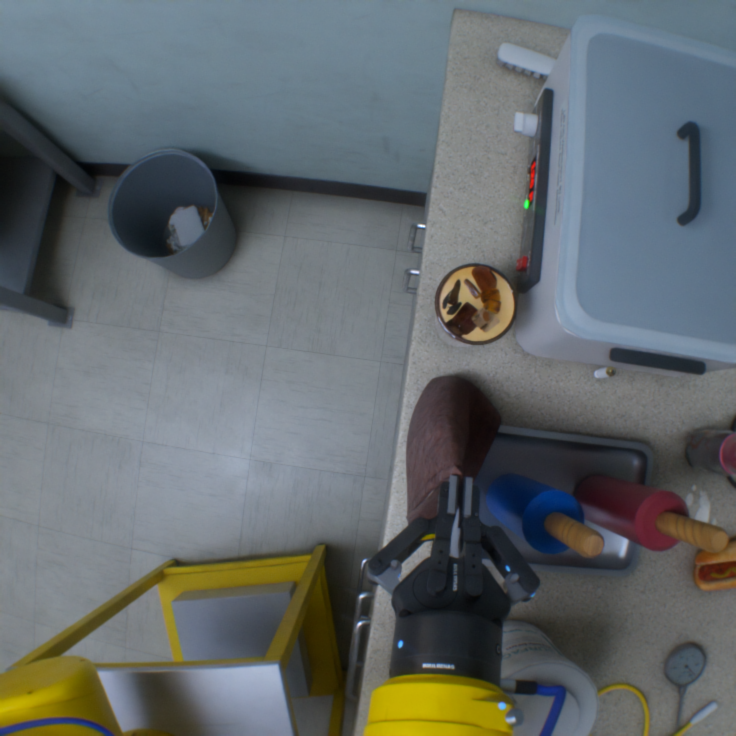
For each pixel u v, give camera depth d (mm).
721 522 751
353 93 1118
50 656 872
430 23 859
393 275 1685
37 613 1602
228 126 1322
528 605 742
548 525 533
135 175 1405
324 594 1490
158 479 1638
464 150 786
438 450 563
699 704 731
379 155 1402
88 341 1665
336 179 1591
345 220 1696
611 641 739
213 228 1408
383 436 1652
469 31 800
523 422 760
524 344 744
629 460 753
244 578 1474
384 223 1696
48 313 1555
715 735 727
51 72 1078
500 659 389
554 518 529
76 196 1698
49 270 1680
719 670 735
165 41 967
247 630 1366
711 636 739
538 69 775
